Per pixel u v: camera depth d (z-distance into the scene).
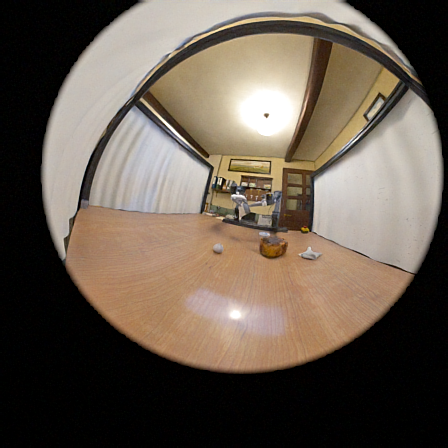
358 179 0.354
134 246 0.153
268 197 0.778
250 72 0.715
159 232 0.342
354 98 0.486
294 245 0.502
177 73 0.665
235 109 1.293
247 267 0.272
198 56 0.508
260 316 0.062
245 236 0.663
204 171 1.309
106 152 0.207
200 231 0.574
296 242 0.556
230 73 0.746
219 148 2.561
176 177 0.821
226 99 1.126
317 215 0.832
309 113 0.949
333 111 0.829
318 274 0.174
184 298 0.080
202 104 1.223
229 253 0.370
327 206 0.668
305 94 0.780
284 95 0.914
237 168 2.649
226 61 0.599
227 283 0.172
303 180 1.820
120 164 0.315
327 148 1.570
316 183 0.973
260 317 0.059
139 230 0.257
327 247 0.381
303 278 0.177
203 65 0.627
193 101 1.157
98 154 0.151
